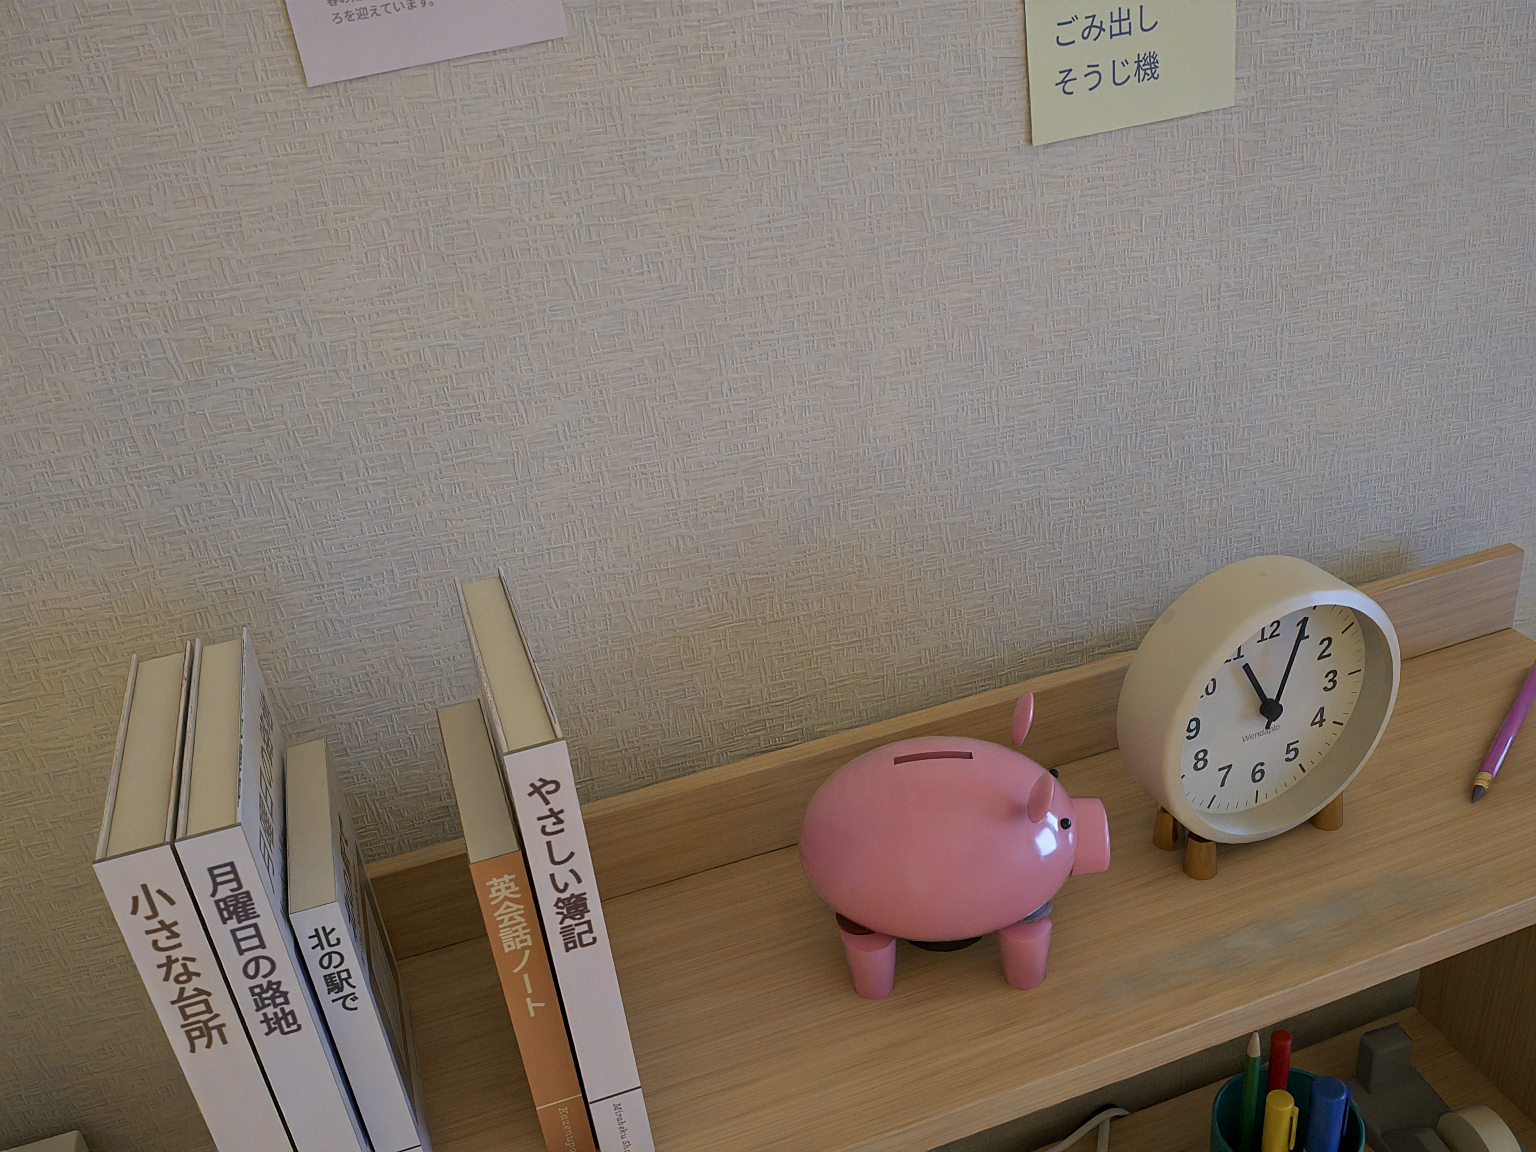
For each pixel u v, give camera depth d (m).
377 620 0.606
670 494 0.625
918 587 0.689
